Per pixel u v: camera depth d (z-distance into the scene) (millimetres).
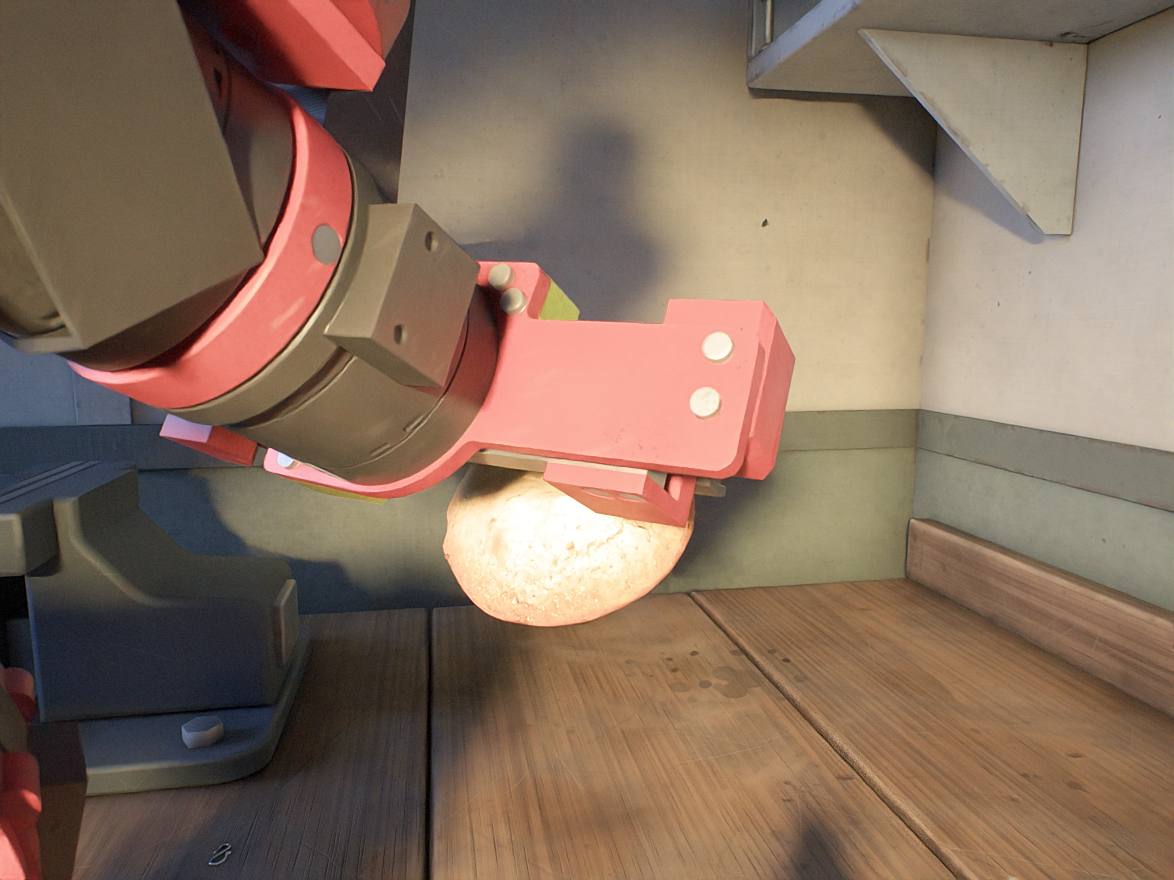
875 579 688
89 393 555
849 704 441
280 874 304
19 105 88
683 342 153
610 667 490
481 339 166
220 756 362
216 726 372
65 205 94
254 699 404
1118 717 426
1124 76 466
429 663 538
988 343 586
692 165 608
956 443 619
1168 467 440
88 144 94
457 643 528
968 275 606
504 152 582
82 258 98
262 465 581
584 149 592
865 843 324
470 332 163
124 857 314
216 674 399
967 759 385
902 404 668
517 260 595
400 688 461
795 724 420
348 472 167
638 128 597
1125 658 452
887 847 321
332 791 359
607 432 154
